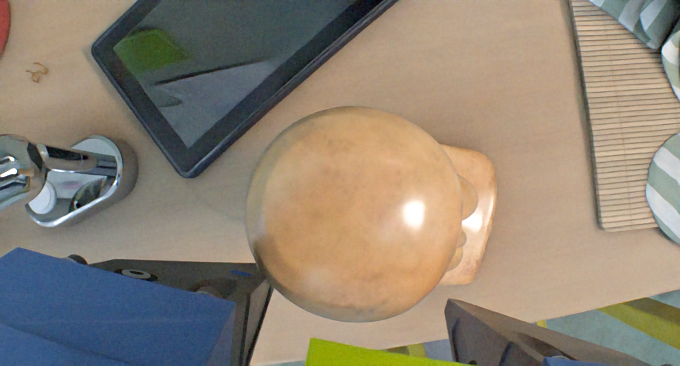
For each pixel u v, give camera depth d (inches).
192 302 2.76
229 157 11.00
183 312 2.65
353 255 3.95
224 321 2.65
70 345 2.09
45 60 11.73
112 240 11.20
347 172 3.95
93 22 11.63
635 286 9.85
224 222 10.92
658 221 9.65
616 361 3.26
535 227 10.18
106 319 2.41
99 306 2.50
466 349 4.50
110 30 11.06
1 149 7.57
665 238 9.84
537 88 10.35
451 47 10.61
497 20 10.54
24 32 11.88
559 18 10.38
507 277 10.18
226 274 4.09
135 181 11.16
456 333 4.93
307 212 3.96
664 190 9.65
